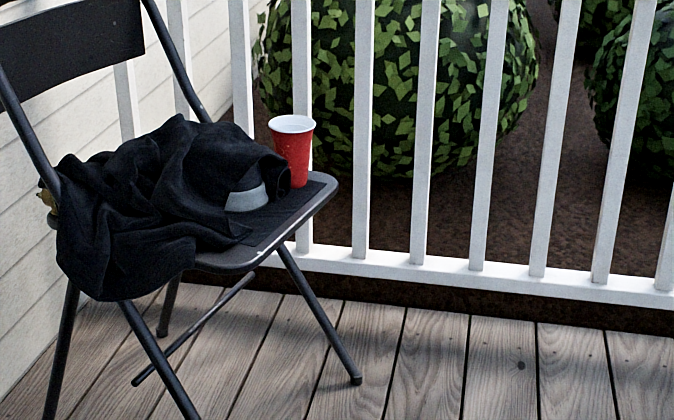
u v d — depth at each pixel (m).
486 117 1.669
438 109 2.039
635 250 2.050
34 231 1.738
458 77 2.051
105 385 1.712
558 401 1.685
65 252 1.257
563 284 1.778
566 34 1.575
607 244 1.738
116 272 1.302
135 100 1.815
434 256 1.872
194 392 1.694
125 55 1.546
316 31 2.085
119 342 1.841
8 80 1.306
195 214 1.274
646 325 1.932
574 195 2.319
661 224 2.173
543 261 1.781
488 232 2.122
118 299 1.291
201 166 1.344
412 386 1.717
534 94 3.065
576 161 2.527
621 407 1.673
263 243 1.292
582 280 1.791
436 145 2.136
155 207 1.322
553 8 4.215
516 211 2.228
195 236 1.269
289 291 2.068
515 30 2.176
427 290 1.997
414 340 1.858
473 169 2.467
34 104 1.697
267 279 2.065
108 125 2.023
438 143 2.128
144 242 1.275
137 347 1.825
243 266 1.236
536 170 2.465
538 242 1.764
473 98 2.090
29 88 1.355
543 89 3.116
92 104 1.935
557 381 1.741
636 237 2.109
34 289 1.759
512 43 2.182
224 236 1.284
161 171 1.357
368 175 1.775
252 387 1.709
